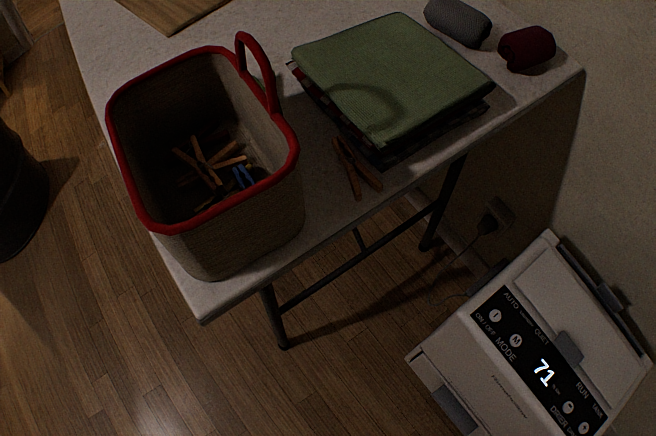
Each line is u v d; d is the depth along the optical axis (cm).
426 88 40.4
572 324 57.3
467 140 43.0
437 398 83.3
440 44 43.3
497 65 48.7
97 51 51.2
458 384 77.0
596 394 52.8
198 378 104.3
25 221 116.5
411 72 41.5
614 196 59.6
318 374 105.5
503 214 88.2
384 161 40.4
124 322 110.4
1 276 115.2
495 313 58.9
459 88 40.2
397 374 105.4
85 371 103.2
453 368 74.3
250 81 32.1
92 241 121.7
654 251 56.0
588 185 64.1
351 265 86.3
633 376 52.7
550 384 54.0
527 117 68.9
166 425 98.0
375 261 119.4
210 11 53.3
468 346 62.4
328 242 39.0
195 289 35.8
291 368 106.1
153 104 36.3
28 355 103.7
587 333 56.5
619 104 49.4
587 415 51.4
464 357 66.4
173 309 112.7
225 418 99.7
